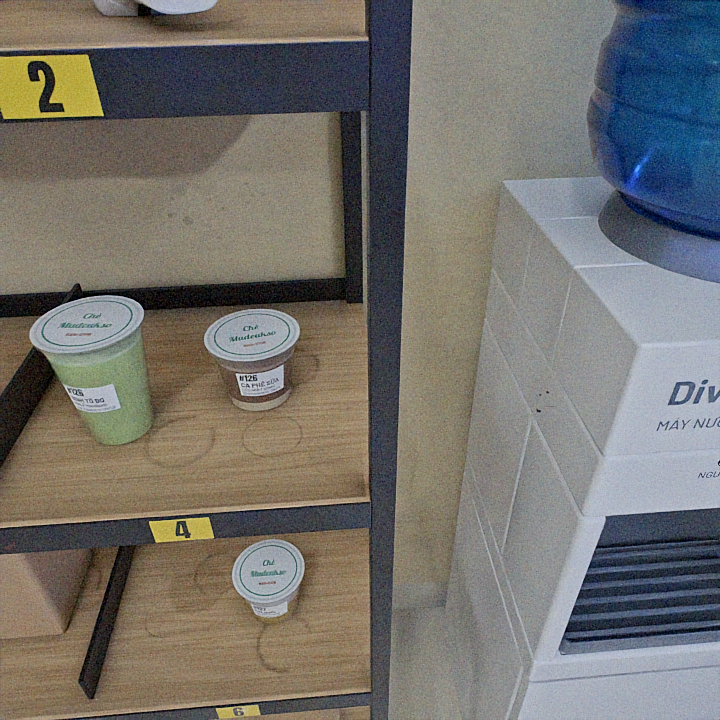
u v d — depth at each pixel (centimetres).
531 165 70.1
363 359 66.2
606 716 72.9
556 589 55.5
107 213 69.5
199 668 72.7
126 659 73.7
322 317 73.8
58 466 53.4
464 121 66.4
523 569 64.9
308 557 85.5
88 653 69.9
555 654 62.4
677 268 46.1
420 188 70.7
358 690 70.2
